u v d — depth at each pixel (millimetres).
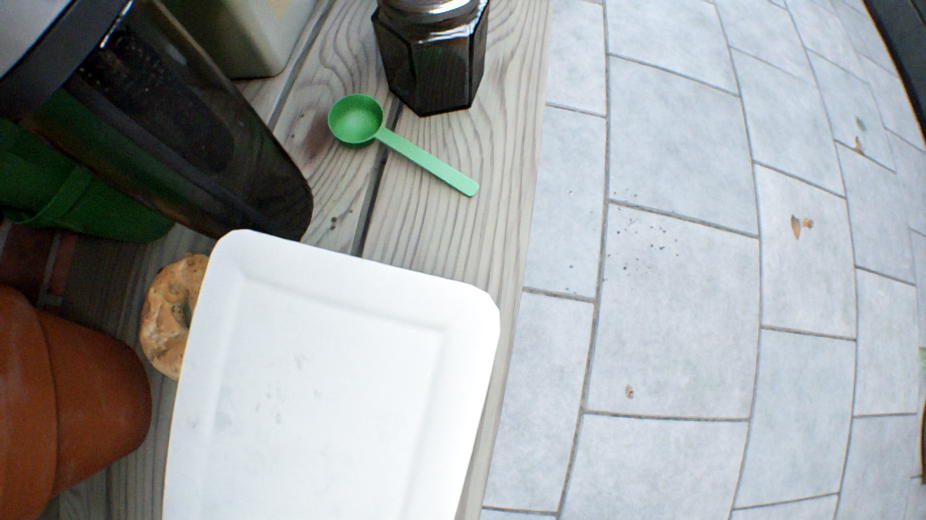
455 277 245
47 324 141
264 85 285
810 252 504
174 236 253
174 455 138
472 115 274
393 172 263
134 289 249
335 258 161
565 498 427
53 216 142
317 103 278
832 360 457
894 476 386
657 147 545
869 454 405
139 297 240
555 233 511
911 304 473
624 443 442
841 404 436
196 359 150
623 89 572
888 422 417
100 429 155
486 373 150
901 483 380
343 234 252
